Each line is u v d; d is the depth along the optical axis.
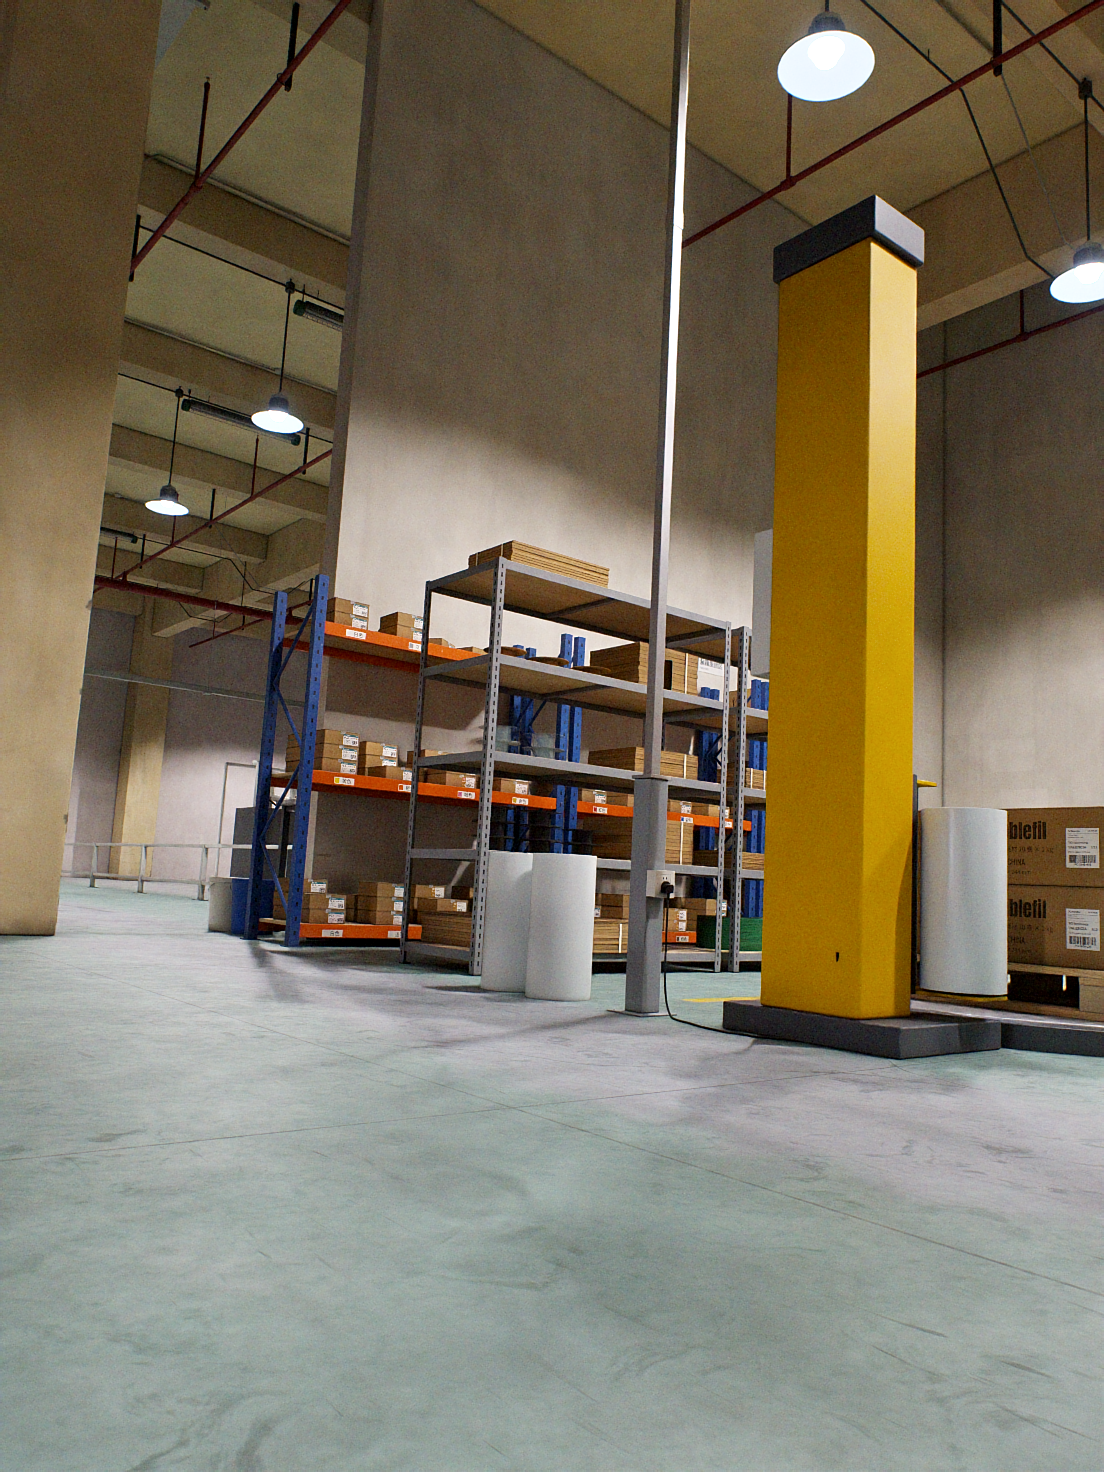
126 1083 1.920
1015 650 10.288
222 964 4.404
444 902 6.314
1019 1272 1.168
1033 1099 2.249
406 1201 1.311
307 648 6.402
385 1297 1.007
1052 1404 0.857
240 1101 1.825
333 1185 1.361
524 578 5.021
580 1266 1.118
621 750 5.430
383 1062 2.287
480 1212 1.283
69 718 5.610
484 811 4.596
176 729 25.687
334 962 4.811
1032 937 3.370
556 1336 0.940
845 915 2.912
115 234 5.935
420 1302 0.999
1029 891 3.396
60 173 5.771
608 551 8.093
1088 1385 0.894
